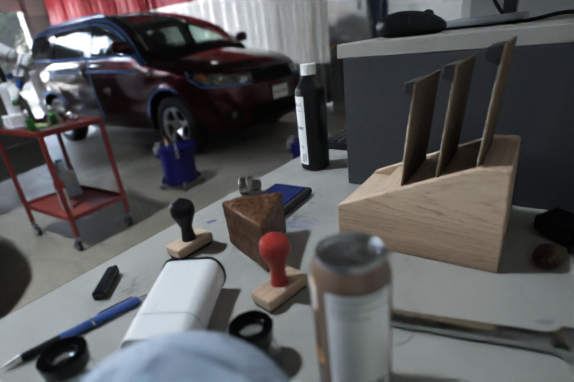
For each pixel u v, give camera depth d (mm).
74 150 5443
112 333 384
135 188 3611
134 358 172
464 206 397
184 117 4305
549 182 509
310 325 365
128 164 4434
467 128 541
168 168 3340
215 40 5091
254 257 471
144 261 510
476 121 531
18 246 2707
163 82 4225
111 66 4647
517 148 427
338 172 753
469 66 419
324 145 759
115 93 4811
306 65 706
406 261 446
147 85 4398
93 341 376
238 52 4601
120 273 489
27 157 3467
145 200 3288
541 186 516
